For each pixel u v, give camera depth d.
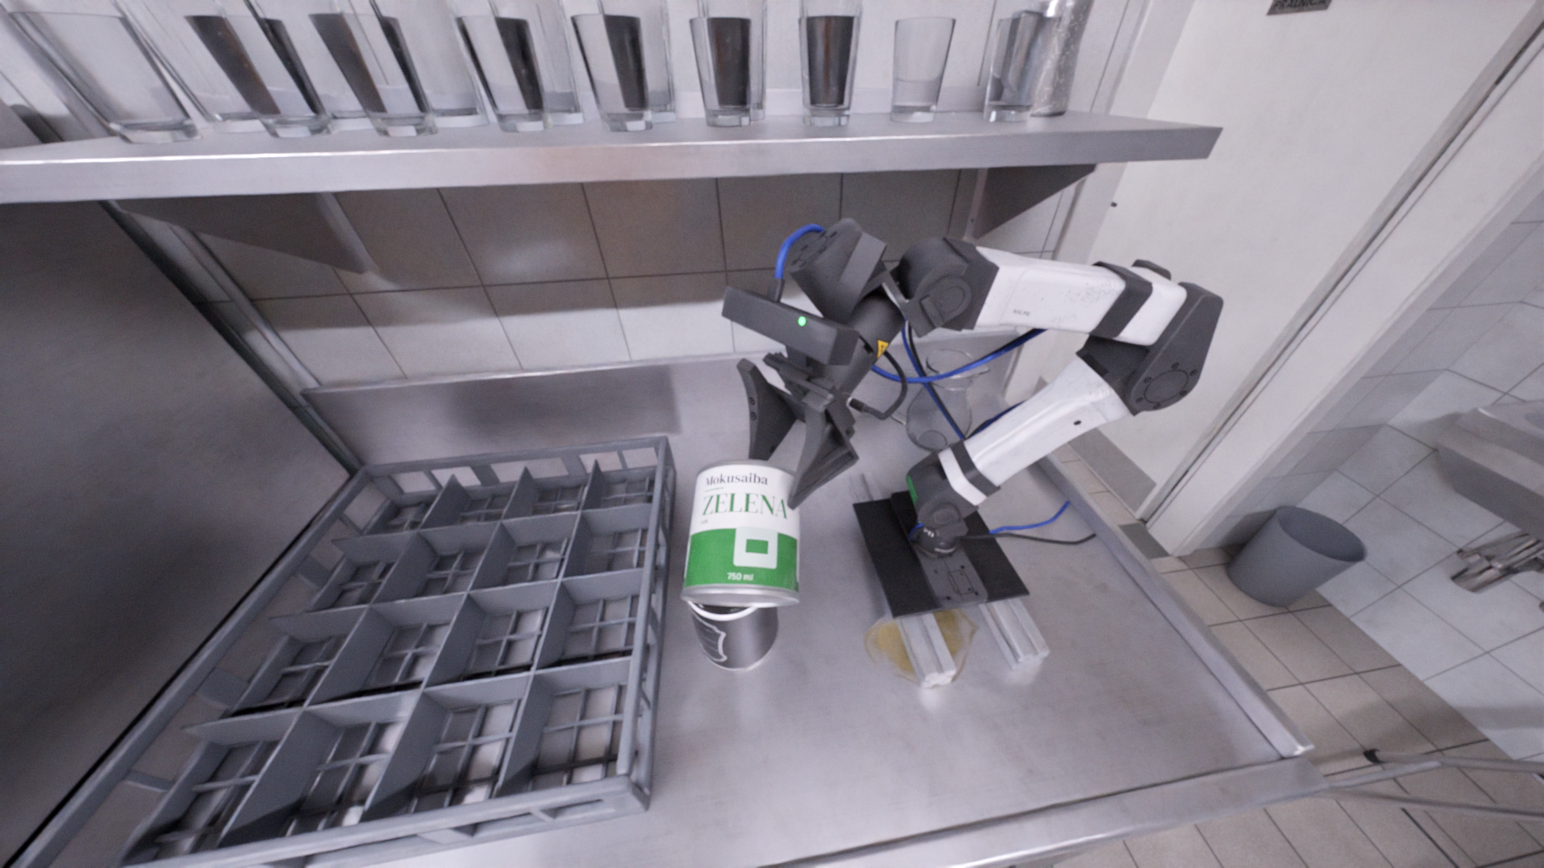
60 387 0.488
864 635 0.594
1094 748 0.494
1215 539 1.671
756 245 0.738
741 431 0.933
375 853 0.410
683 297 0.775
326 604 0.624
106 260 0.534
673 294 0.769
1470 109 0.931
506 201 0.645
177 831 0.446
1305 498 1.570
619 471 0.800
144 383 0.557
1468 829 1.075
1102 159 0.464
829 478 0.408
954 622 0.606
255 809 0.417
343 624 0.575
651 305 0.775
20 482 0.455
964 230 0.775
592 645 0.575
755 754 0.492
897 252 0.782
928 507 0.547
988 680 0.549
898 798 0.461
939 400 0.623
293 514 0.722
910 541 0.647
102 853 0.433
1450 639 1.269
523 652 0.581
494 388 0.791
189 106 0.526
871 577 0.662
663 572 0.639
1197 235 1.472
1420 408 1.282
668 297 0.771
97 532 0.505
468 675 0.551
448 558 0.694
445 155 0.380
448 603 0.581
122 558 0.523
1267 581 1.483
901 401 0.388
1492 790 1.132
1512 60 0.877
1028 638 0.554
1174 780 0.471
